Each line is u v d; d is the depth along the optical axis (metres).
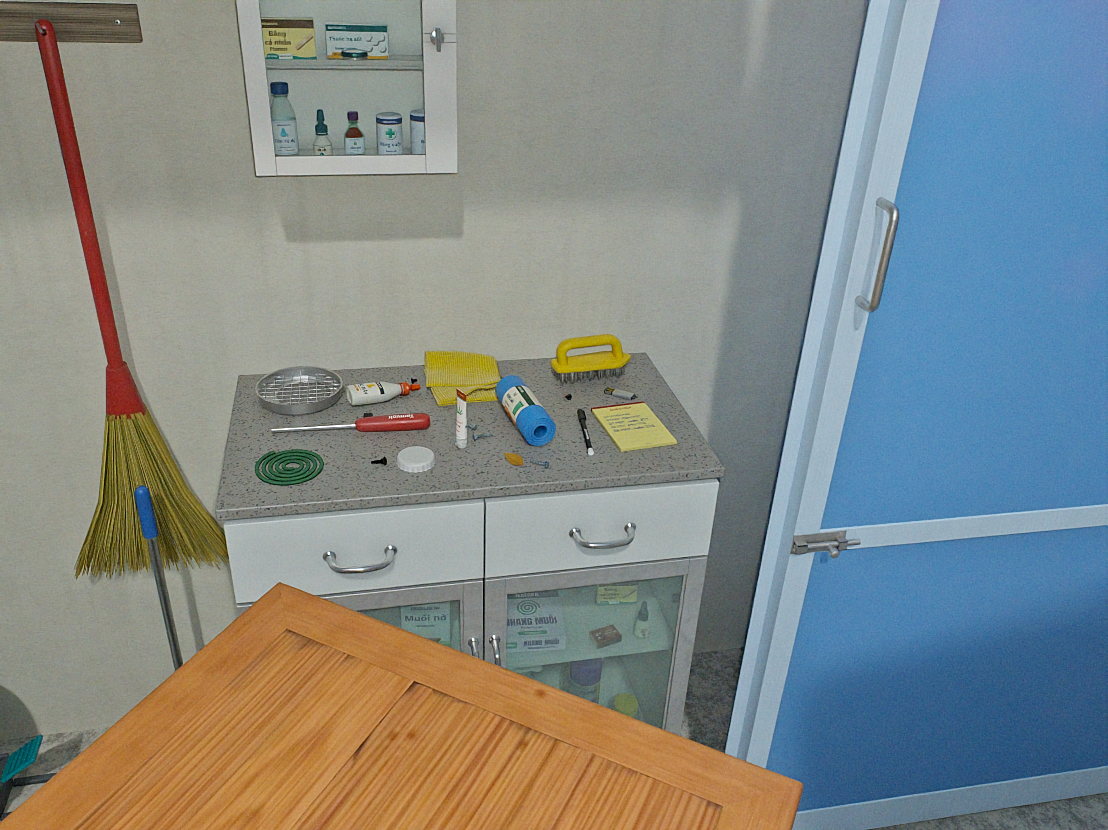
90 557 1.852
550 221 1.755
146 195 1.582
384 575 1.507
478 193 1.700
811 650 1.658
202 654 1.112
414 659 1.119
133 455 1.745
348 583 1.500
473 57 1.582
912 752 1.866
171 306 1.684
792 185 1.822
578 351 1.905
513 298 1.817
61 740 2.095
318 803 0.939
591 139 1.694
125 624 2.004
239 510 1.399
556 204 1.741
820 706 1.740
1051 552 1.652
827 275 1.326
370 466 1.513
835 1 1.663
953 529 1.570
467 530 1.497
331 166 1.484
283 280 1.704
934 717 1.823
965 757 1.909
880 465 1.474
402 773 0.975
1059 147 1.255
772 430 2.111
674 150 1.737
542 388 1.774
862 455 1.457
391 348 1.815
